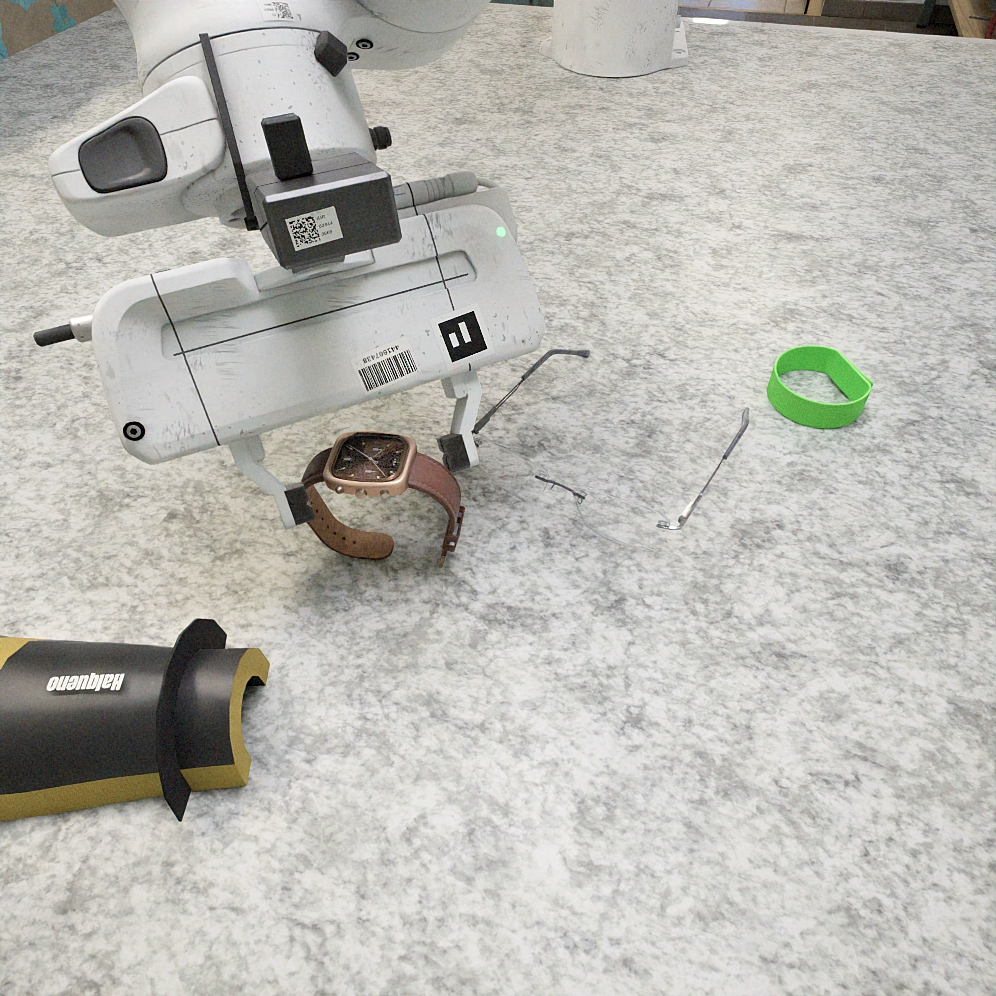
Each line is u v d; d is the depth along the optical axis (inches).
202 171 11.30
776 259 23.70
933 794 12.43
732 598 15.11
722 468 17.57
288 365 12.78
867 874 11.63
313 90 11.51
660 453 17.94
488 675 14.05
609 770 12.80
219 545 16.27
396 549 16.11
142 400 12.09
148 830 12.26
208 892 11.62
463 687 13.89
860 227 24.96
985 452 17.77
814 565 15.63
